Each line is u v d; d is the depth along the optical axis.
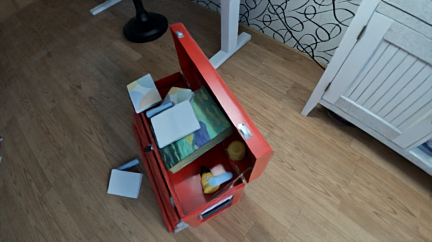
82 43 1.368
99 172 0.873
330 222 0.762
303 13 1.096
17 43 1.422
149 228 0.757
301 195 0.821
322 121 1.009
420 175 0.848
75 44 1.366
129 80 1.164
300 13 1.108
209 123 0.602
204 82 0.694
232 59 1.249
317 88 0.854
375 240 0.718
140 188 0.839
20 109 1.064
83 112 1.046
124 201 0.809
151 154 0.672
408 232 0.724
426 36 0.469
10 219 0.749
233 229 0.757
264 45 1.322
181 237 0.742
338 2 0.931
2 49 1.396
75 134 0.975
